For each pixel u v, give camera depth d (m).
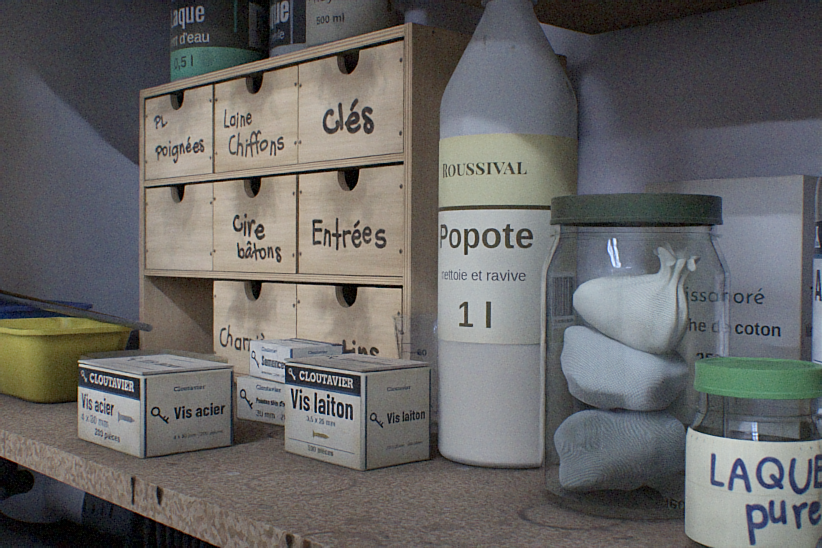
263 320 0.885
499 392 0.548
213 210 0.944
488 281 0.548
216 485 0.510
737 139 0.760
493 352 0.549
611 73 0.845
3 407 0.764
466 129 0.555
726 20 0.766
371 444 0.547
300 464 0.562
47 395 0.777
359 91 0.783
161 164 1.018
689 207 0.447
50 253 1.107
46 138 1.101
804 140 0.720
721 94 0.769
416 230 0.741
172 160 1.001
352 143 0.790
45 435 0.647
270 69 0.879
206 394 0.601
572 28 0.819
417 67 0.739
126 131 1.164
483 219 0.549
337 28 0.822
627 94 0.834
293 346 0.676
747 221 0.671
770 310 0.660
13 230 1.079
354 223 0.790
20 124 1.082
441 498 0.486
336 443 0.560
